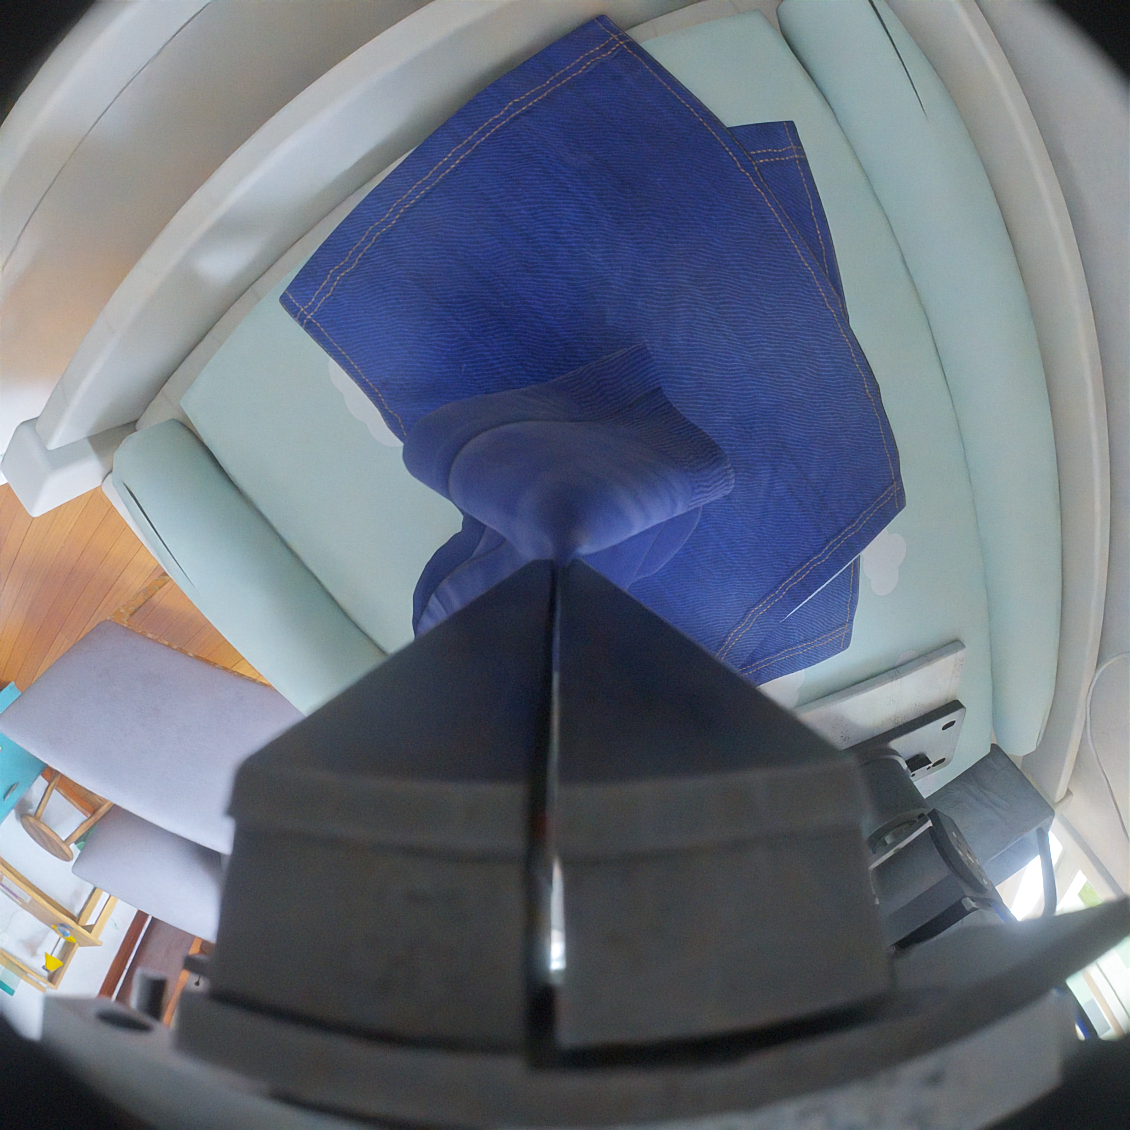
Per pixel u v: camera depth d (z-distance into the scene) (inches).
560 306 7.53
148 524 7.57
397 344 7.64
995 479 8.74
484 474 5.22
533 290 7.40
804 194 6.86
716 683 1.99
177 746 30.72
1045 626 10.12
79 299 8.34
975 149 5.55
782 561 9.76
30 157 3.75
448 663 2.24
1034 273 6.79
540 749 2.03
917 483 9.46
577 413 7.52
